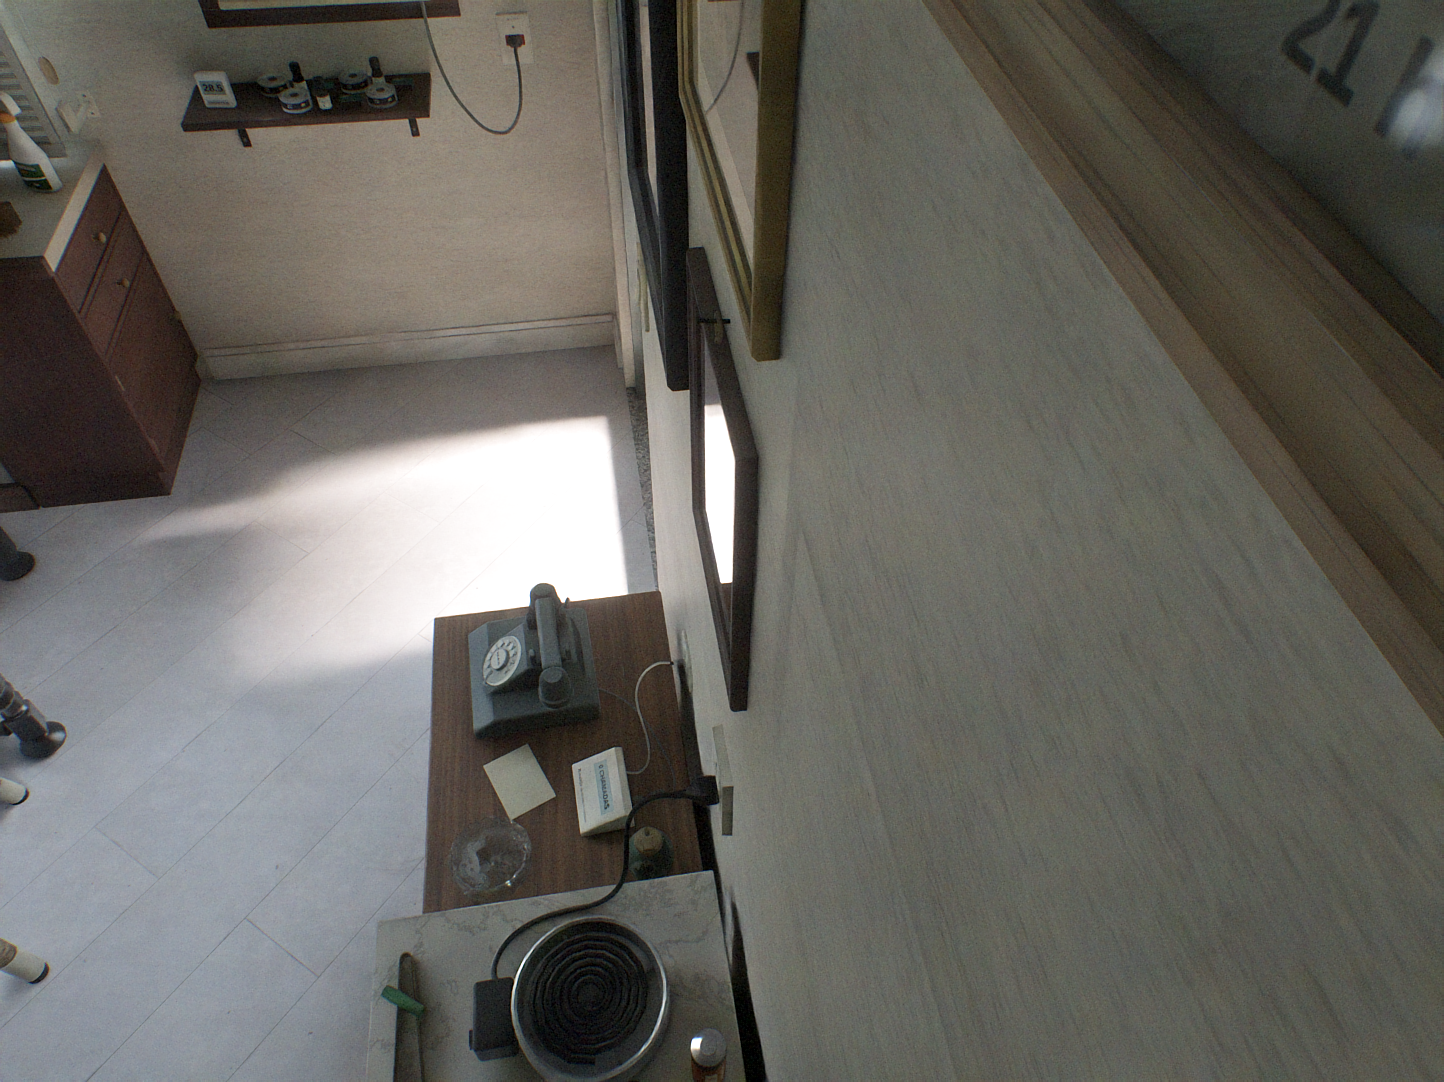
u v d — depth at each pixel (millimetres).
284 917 2069
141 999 1969
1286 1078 172
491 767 1595
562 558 2690
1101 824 228
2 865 2144
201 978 1993
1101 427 207
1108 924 230
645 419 3049
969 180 260
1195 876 192
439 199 2847
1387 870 143
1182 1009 203
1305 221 127
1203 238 141
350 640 2516
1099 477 210
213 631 2534
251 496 2837
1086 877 239
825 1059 669
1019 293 238
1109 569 210
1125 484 200
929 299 300
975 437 276
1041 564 243
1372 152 121
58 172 2491
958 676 313
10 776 2277
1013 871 286
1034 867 270
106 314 2543
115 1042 1920
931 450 313
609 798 1522
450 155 2759
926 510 325
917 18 285
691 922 1208
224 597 2604
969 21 202
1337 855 152
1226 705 175
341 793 2247
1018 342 242
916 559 342
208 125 2416
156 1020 1944
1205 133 142
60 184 2434
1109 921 230
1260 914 173
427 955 1183
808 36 408
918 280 308
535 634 1642
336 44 2514
